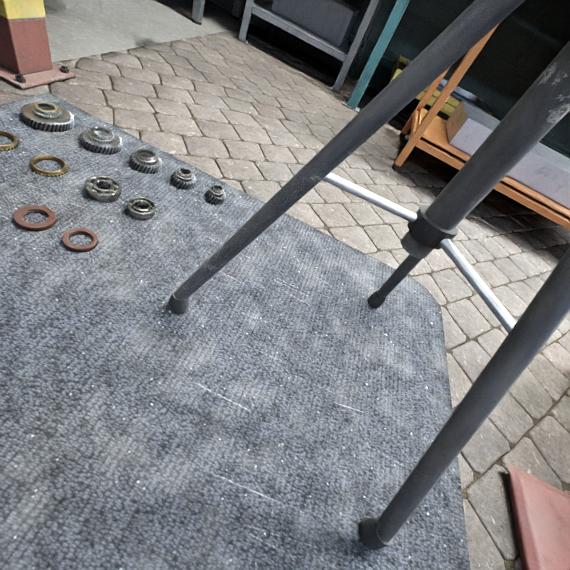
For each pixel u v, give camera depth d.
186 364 0.452
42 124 0.652
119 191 0.603
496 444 0.561
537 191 1.202
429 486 0.312
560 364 0.790
